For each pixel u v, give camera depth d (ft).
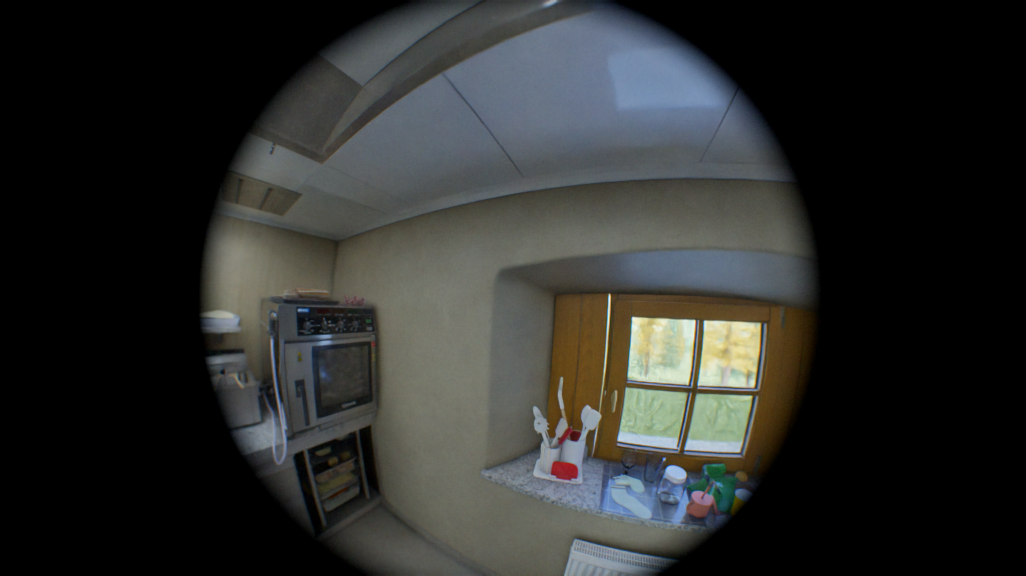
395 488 3.774
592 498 2.225
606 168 2.254
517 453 3.164
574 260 2.549
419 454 3.421
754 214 1.593
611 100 1.335
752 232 1.610
